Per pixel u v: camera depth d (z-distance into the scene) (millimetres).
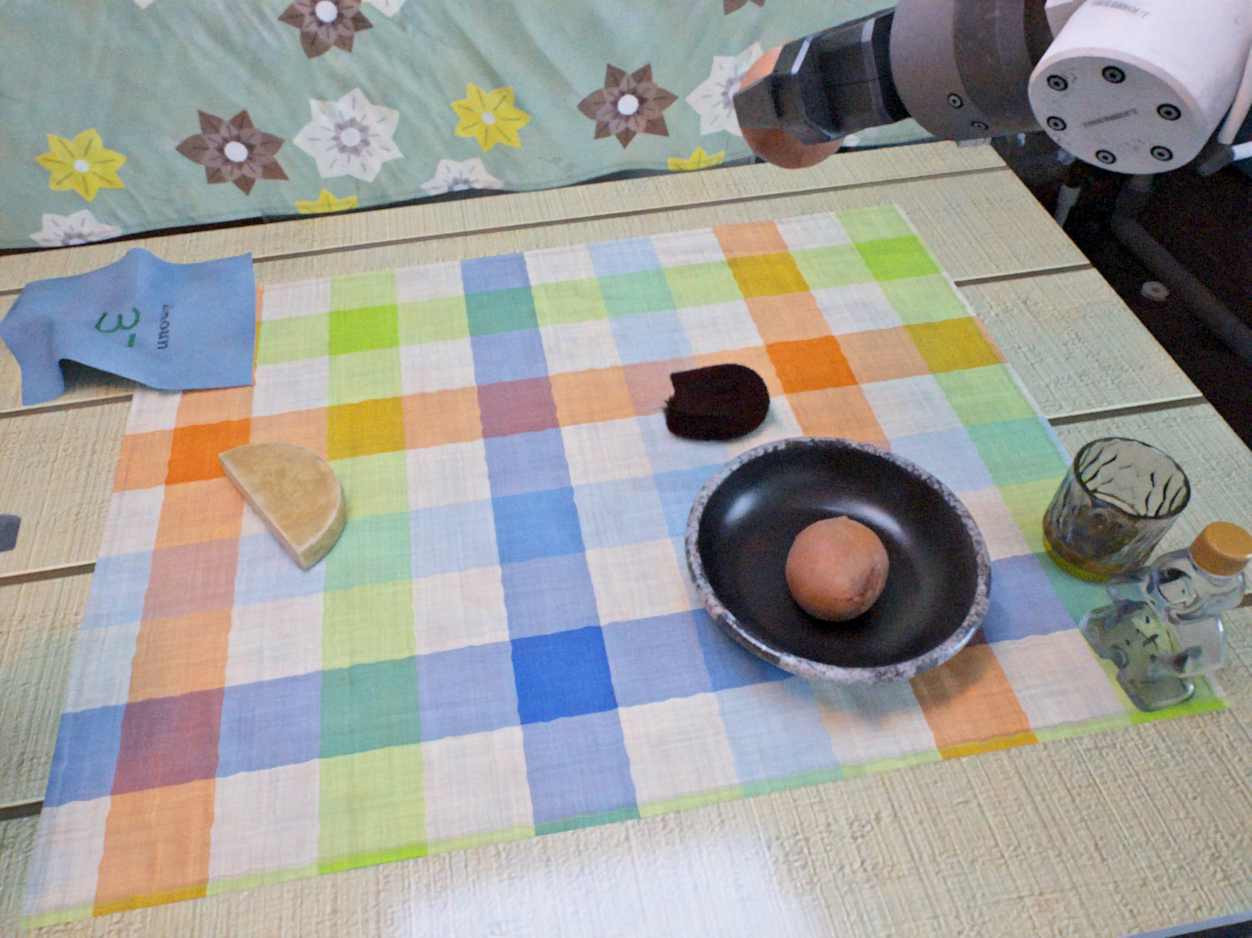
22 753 664
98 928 586
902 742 649
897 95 465
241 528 788
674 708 670
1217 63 314
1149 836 604
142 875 605
